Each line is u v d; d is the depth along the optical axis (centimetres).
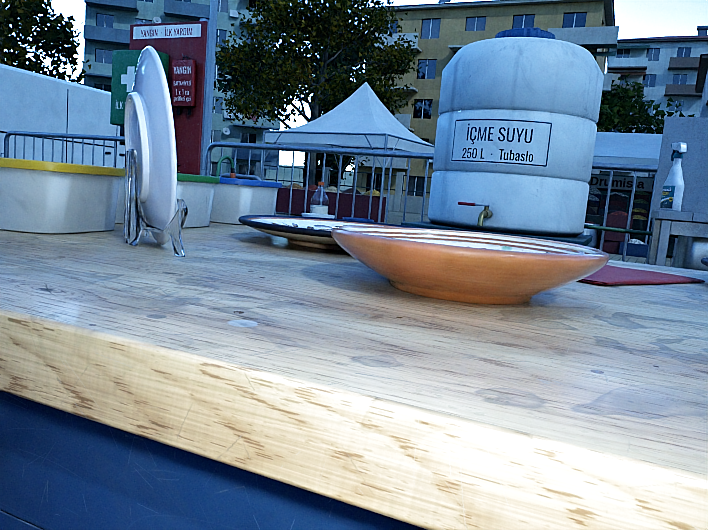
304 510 25.5
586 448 17.0
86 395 25.1
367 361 23.7
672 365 27.3
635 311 41.6
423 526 19.1
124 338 24.2
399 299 38.4
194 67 328.7
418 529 23.3
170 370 23.0
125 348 24.0
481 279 35.7
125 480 29.8
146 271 40.8
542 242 49.3
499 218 236.6
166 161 48.2
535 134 230.9
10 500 33.8
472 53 241.7
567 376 24.0
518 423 18.4
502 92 232.0
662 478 16.0
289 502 25.8
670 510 16.0
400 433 19.2
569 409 20.1
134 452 29.4
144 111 50.4
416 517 19.1
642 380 24.4
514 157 232.7
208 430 22.5
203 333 25.9
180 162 341.6
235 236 71.9
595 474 16.7
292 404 20.8
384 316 32.7
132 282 36.3
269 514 26.3
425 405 19.3
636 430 18.7
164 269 42.3
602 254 38.2
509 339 29.7
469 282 36.3
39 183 56.4
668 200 227.8
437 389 21.0
